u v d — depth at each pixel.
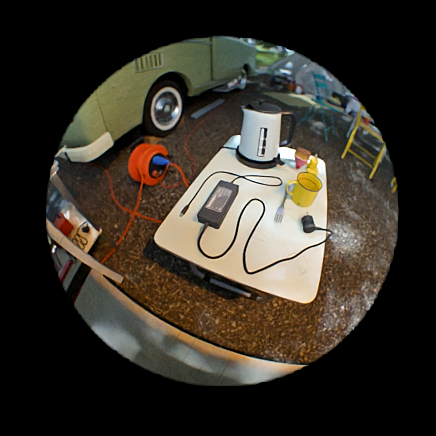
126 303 0.472
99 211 1.028
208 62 1.436
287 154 0.658
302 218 0.432
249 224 0.451
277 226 0.445
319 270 0.361
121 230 0.931
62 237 0.353
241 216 0.464
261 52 7.840
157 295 0.701
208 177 0.559
